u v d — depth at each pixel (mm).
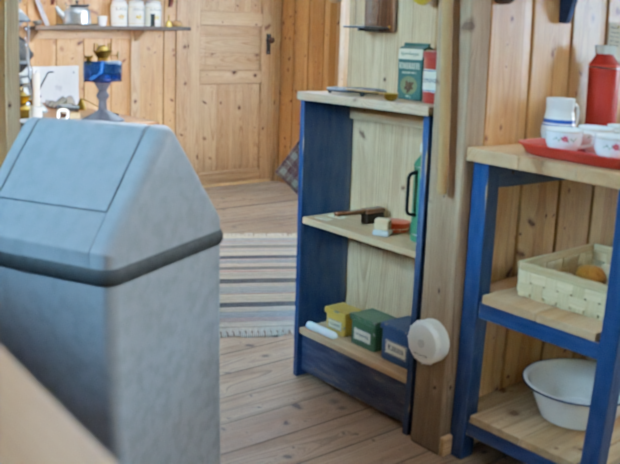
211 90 5402
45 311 1396
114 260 1326
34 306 1405
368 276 2445
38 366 1433
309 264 2417
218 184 5570
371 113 2317
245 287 3325
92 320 1353
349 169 2436
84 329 1365
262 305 3109
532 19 1900
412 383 2079
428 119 1917
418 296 2022
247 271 3553
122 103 5001
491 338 2041
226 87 5473
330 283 2484
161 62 5110
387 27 2214
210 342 1649
